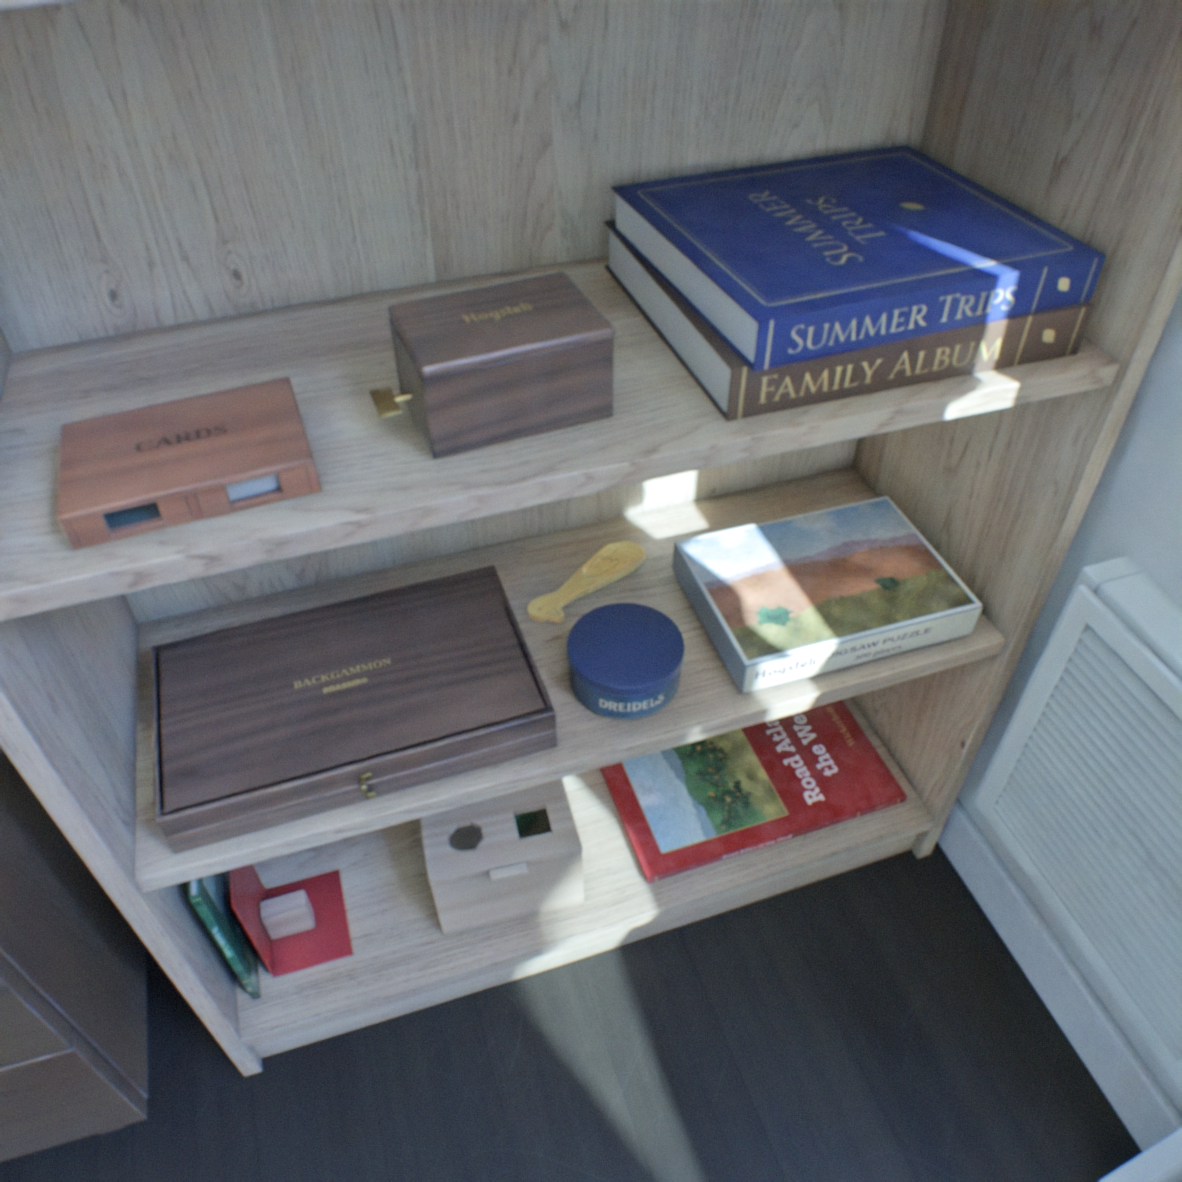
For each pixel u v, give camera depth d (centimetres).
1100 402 74.4
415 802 79.8
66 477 57.0
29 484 61.2
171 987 108.2
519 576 100.1
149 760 83.0
